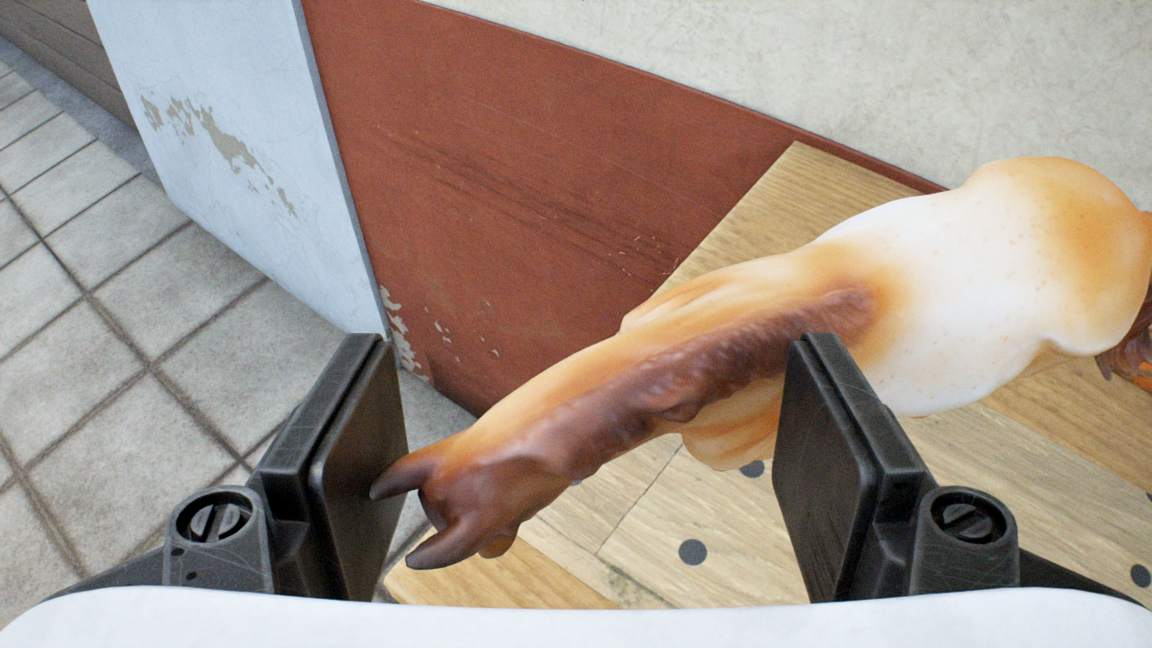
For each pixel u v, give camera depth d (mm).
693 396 107
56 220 1951
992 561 67
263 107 1182
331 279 1459
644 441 112
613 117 716
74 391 1495
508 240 975
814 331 121
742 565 342
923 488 87
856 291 130
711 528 357
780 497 119
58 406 1464
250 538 73
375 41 888
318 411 93
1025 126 462
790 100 583
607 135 737
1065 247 128
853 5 496
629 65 670
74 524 1259
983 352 135
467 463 103
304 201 1307
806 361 106
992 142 487
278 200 1391
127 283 1744
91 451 1382
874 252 140
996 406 402
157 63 1400
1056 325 129
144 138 1790
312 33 969
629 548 351
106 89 2213
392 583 341
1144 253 137
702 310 123
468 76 817
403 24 832
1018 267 131
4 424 1424
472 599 334
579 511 366
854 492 84
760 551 347
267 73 1098
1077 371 417
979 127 488
